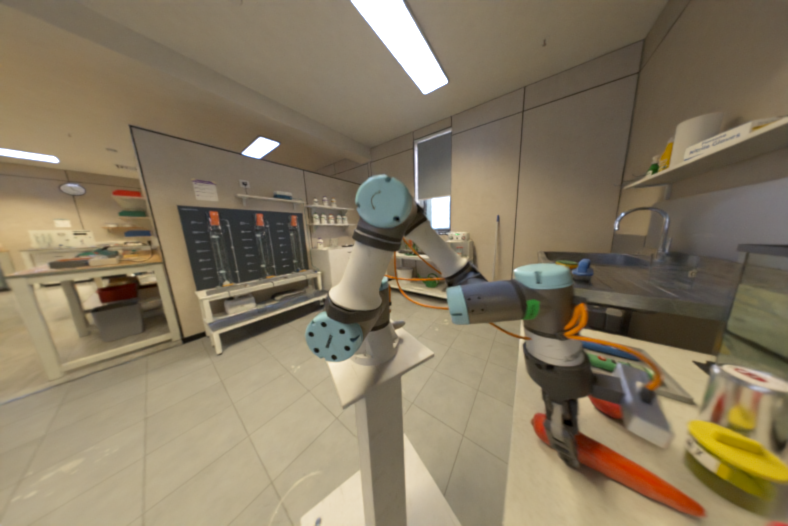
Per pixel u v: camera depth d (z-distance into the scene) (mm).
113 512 655
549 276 215
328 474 744
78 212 4215
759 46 695
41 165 3792
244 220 1931
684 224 958
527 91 1970
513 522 203
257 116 2052
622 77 1593
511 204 2212
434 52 1568
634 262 1180
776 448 222
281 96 2039
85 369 1371
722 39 843
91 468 781
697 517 203
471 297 240
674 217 1028
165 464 789
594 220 1823
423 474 728
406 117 2470
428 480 710
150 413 1018
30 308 1199
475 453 802
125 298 2176
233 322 1554
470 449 817
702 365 414
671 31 1189
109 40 1280
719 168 809
